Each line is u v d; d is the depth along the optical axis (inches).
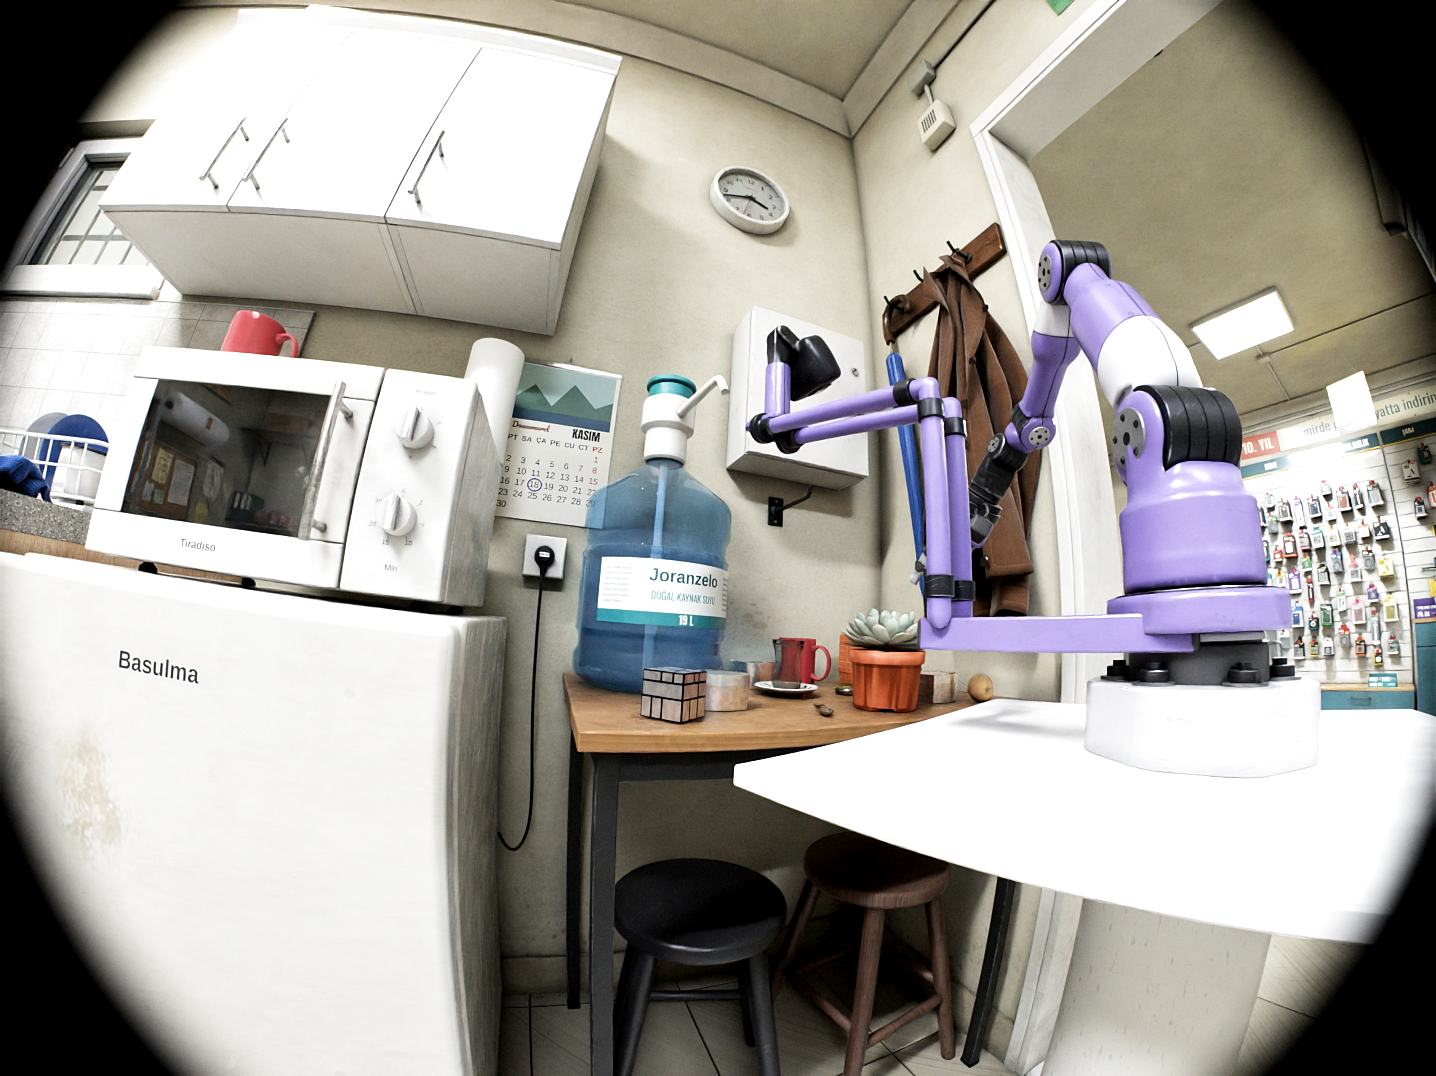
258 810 10.52
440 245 27.42
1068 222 70.76
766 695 31.10
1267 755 5.83
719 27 46.92
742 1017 26.72
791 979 27.38
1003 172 34.01
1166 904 3.54
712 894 24.49
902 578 45.01
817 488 46.98
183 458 14.28
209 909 9.03
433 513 18.12
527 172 28.12
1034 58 28.79
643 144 46.60
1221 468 8.26
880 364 51.73
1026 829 5.74
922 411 13.89
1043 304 15.85
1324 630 90.22
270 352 19.15
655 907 22.57
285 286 28.99
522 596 35.73
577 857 31.61
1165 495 8.87
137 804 8.74
